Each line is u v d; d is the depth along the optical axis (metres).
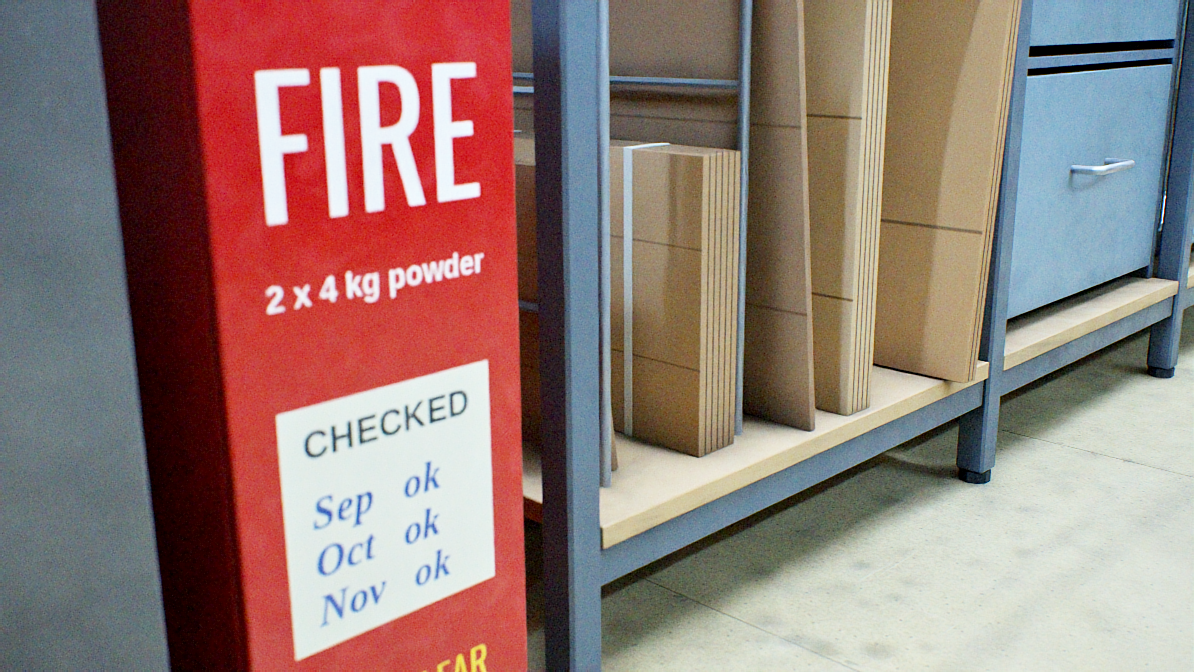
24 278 0.476
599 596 0.860
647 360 1.003
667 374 0.989
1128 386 1.620
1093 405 1.543
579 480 0.822
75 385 0.499
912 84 1.173
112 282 0.502
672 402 0.991
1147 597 1.034
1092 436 1.430
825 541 1.151
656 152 0.952
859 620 1.000
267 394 0.617
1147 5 1.457
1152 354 1.658
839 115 1.026
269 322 0.610
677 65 1.023
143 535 0.533
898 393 1.145
